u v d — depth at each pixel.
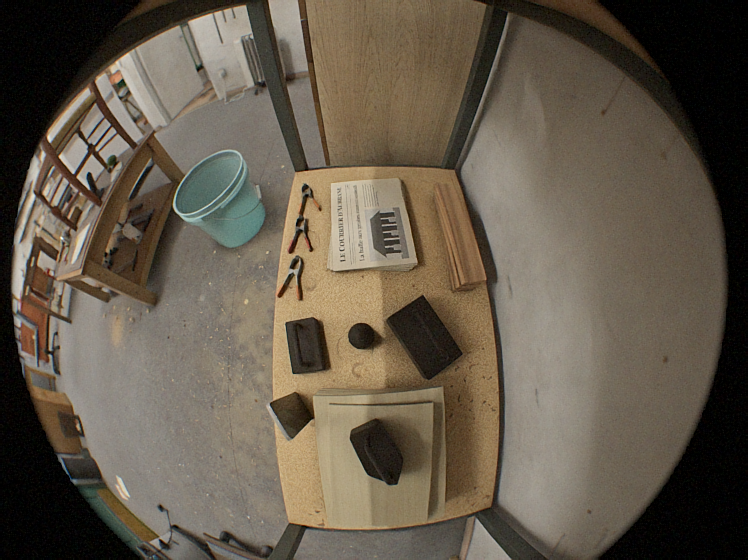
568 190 0.259
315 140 1.025
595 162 0.182
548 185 0.308
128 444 0.435
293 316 0.516
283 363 0.477
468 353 0.486
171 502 0.361
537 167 0.327
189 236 0.832
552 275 0.329
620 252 0.168
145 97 0.894
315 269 0.557
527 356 0.396
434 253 0.573
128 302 0.713
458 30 0.292
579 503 0.104
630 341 0.143
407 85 0.493
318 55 0.386
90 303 0.691
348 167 0.707
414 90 0.509
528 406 0.361
